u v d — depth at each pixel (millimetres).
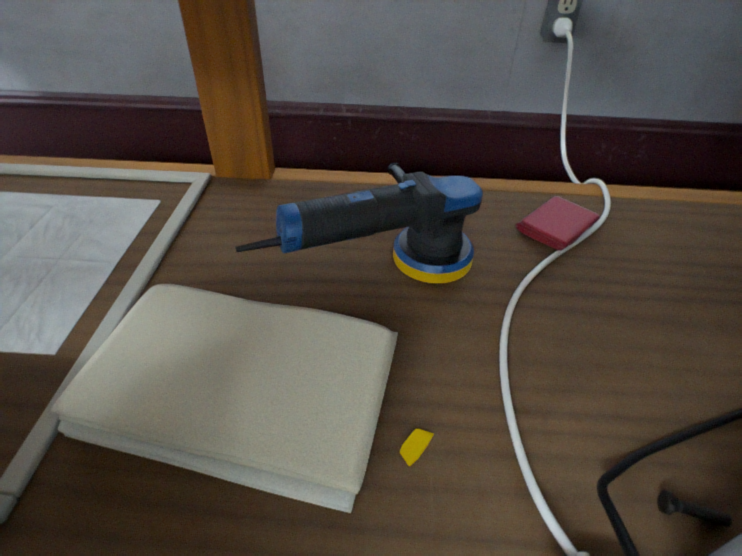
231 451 347
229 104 664
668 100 1083
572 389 458
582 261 606
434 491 381
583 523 364
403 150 1192
